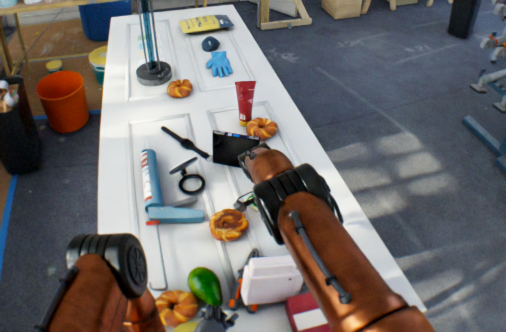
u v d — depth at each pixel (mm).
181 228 943
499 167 2031
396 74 3088
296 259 375
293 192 456
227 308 727
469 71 3118
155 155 1147
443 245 1580
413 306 270
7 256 1369
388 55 3380
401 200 1890
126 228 922
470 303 1239
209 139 1288
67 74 2460
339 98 2786
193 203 1028
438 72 3111
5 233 1492
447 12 4352
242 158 760
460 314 1198
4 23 3647
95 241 409
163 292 733
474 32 3857
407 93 2836
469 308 1216
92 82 2857
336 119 2563
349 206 1025
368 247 888
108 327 297
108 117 1360
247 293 702
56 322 260
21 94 1893
